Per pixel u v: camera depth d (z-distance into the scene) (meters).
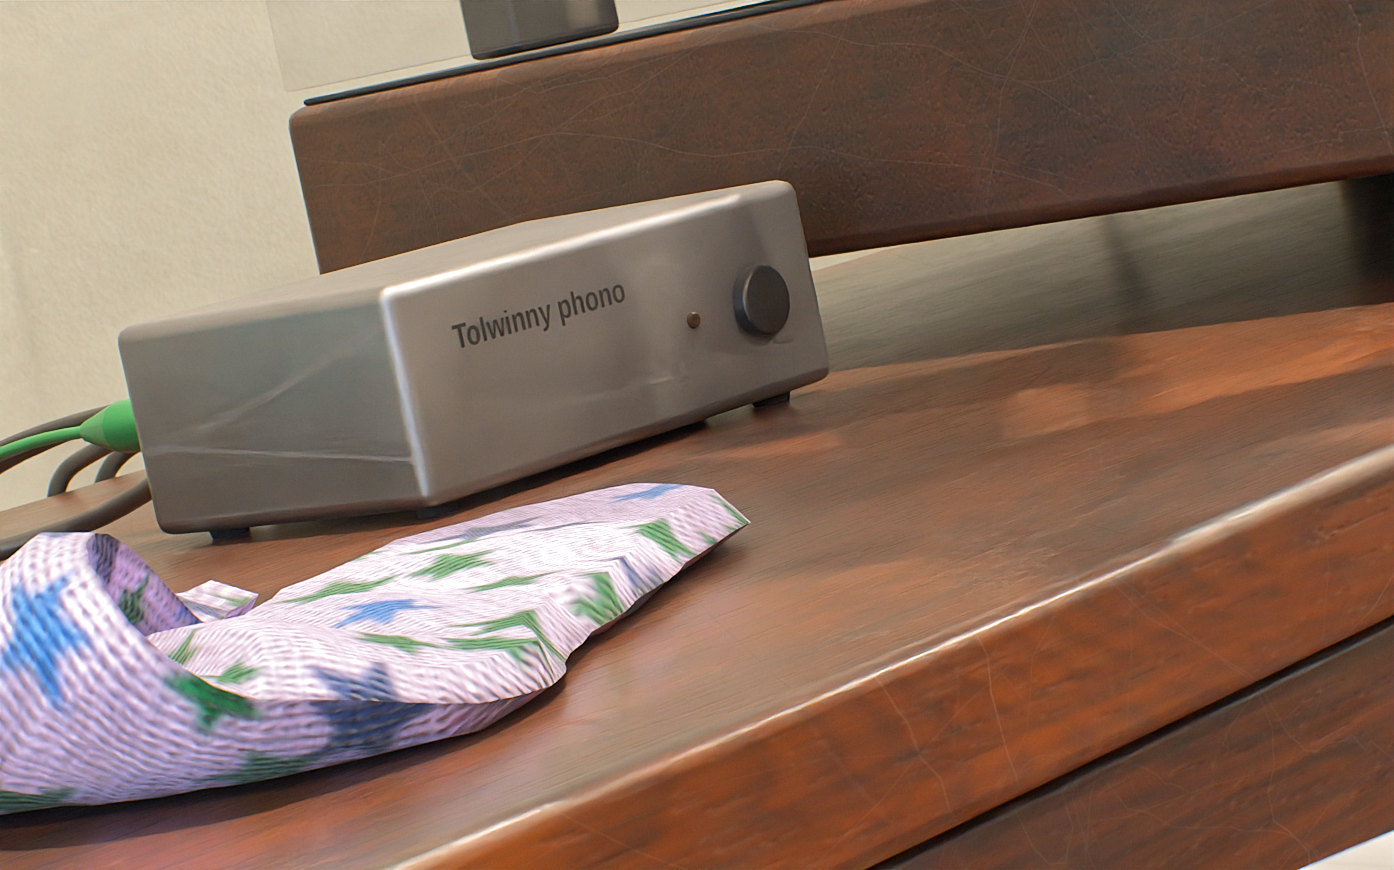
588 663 0.503
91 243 0.955
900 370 0.777
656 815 0.431
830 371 0.803
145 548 0.739
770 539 0.580
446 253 0.746
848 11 0.780
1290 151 0.724
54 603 0.449
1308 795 0.536
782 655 0.479
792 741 0.448
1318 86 0.717
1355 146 0.715
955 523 0.558
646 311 0.729
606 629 0.523
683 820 0.434
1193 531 0.510
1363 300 0.731
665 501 0.578
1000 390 0.708
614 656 0.504
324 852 0.415
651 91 0.815
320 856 0.414
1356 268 0.790
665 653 0.498
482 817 0.417
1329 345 0.673
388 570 0.556
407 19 1.039
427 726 0.458
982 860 0.484
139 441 0.729
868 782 0.457
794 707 0.450
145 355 0.723
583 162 0.830
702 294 0.740
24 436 0.814
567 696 0.481
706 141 0.809
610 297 0.722
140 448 0.759
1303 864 0.534
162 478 0.727
